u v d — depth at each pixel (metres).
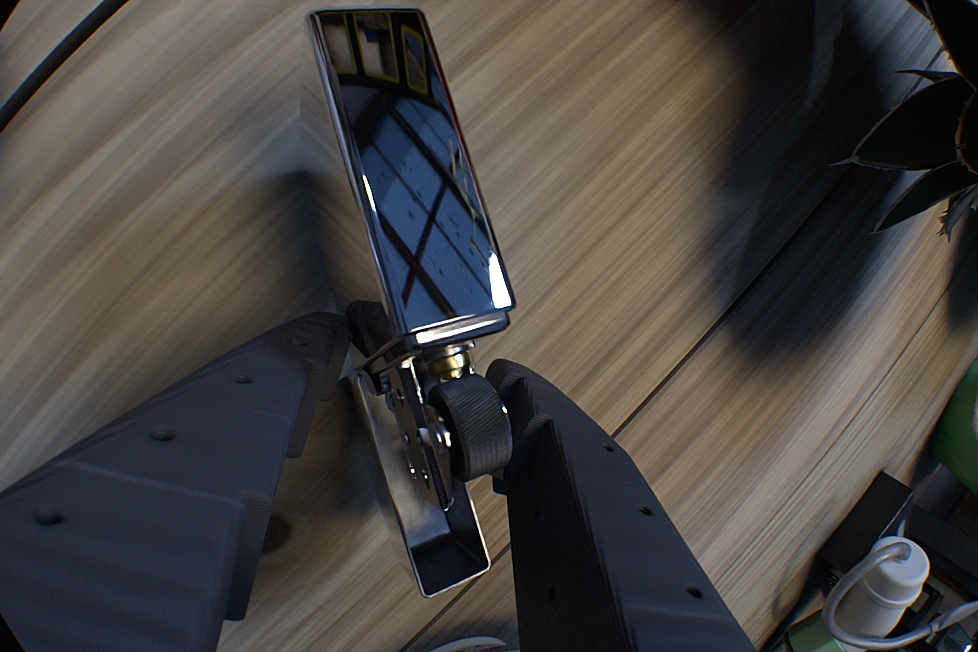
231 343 0.083
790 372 0.181
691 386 0.152
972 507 1.762
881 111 0.152
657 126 0.109
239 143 0.072
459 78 0.085
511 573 0.143
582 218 0.108
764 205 0.138
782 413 0.190
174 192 0.070
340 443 0.100
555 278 0.111
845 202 0.159
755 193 0.134
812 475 0.235
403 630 0.130
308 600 0.111
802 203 0.147
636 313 0.128
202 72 0.066
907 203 0.129
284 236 0.081
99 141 0.063
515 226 0.101
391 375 0.058
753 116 0.123
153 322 0.075
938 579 1.688
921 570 0.240
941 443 0.342
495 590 0.143
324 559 0.109
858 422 0.241
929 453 0.364
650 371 0.139
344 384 0.096
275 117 0.074
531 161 0.097
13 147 0.058
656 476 0.161
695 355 0.148
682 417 0.156
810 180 0.145
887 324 0.215
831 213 0.157
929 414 0.317
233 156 0.073
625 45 0.098
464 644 0.141
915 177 0.181
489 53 0.086
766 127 0.127
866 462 0.275
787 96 0.126
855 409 0.232
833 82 0.134
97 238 0.067
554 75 0.093
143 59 0.062
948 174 0.119
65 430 0.074
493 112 0.090
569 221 0.107
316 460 0.099
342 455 0.101
